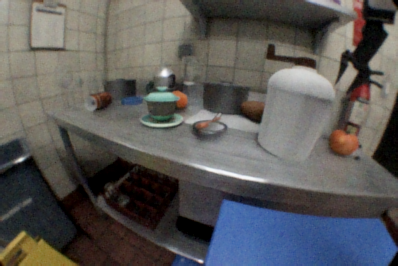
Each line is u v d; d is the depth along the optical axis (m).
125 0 0.638
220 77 0.673
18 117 0.367
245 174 0.167
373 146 0.434
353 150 0.182
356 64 0.176
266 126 0.228
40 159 0.517
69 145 0.491
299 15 0.349
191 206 0.233
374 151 0.436
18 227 0.193
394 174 0.371
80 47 0.641
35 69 0.406
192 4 0.420
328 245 0.061
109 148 0.245
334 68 0.434
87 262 0.429
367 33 0.121
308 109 0.157
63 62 0.564
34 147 0.477
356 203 0.109
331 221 0.082
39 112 0.490
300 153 0.189
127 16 0.686
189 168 0.186
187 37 0.642
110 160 1.160
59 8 0.377
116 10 0.687
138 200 0.681
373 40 0.114
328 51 0.417
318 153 0.225
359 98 0.348
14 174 0.225
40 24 0.324
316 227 0.081
